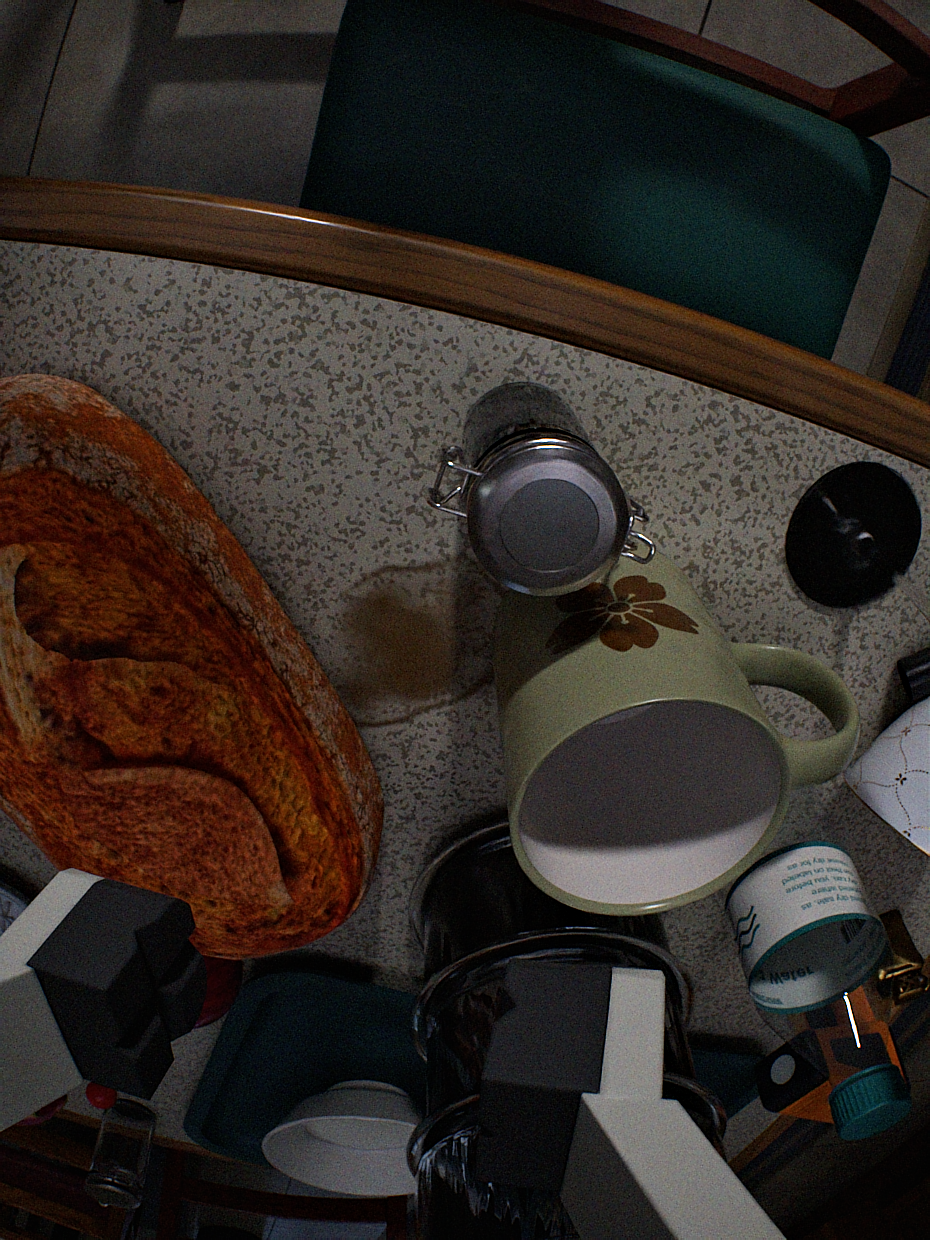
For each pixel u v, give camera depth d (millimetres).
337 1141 557
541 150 504
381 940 472
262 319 308
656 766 357
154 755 288
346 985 462
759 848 280
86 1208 1342
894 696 398
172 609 289
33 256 289
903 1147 2270
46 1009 68
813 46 830
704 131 494
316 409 326
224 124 887
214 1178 2167
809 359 319
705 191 515
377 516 348
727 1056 518
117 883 81
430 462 338
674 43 503
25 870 448
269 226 290
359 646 376
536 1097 59
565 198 521
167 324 307
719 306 556
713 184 512
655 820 330
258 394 323
